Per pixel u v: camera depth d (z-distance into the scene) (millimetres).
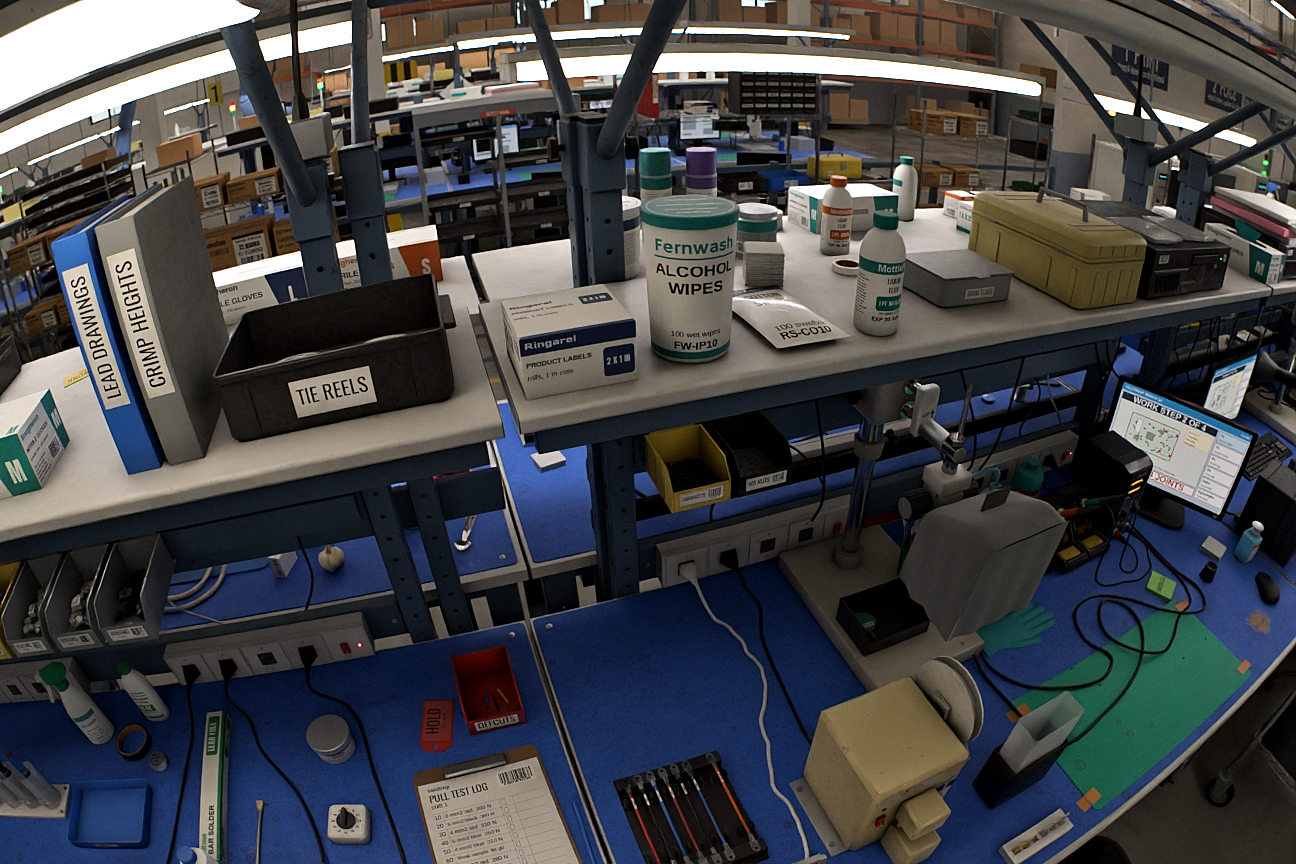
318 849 923
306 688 1224
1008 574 998
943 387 1449
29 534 595
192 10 325
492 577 1462
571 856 950
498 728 1167
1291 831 1297
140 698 1055
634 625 1389
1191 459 1456
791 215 1595
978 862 877
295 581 1432
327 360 711
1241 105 5800
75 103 978
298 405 724
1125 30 548
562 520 1617
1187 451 1458
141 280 577
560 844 969
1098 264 965
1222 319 2073
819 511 1414
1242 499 1580
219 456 701
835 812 954
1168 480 1527
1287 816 1354
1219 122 1088
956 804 980
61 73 332
